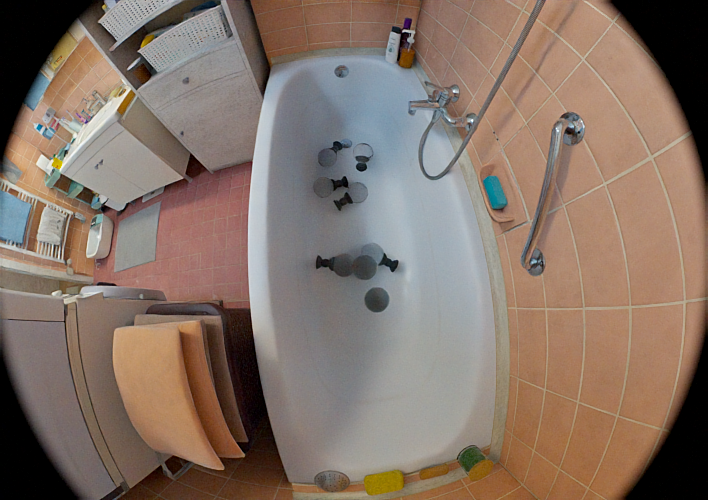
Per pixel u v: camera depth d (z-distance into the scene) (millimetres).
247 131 906
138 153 674
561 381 242
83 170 498
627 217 120
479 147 481
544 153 270
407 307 874
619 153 108
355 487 379
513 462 297
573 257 245
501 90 318
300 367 550
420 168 707
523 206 368
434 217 688
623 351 115
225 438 283
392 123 877
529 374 345
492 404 433
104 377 239
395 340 838
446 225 620
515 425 346
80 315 216
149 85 403
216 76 530
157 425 221
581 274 227
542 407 275
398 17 496
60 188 537
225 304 1017
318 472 391
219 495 293
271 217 545
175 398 244
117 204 1017
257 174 550
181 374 262
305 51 652
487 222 516
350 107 954
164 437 220
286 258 621
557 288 288
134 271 1029
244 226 1101
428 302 771
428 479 382
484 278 504
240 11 341
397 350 807
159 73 393
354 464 410
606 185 151
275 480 427
